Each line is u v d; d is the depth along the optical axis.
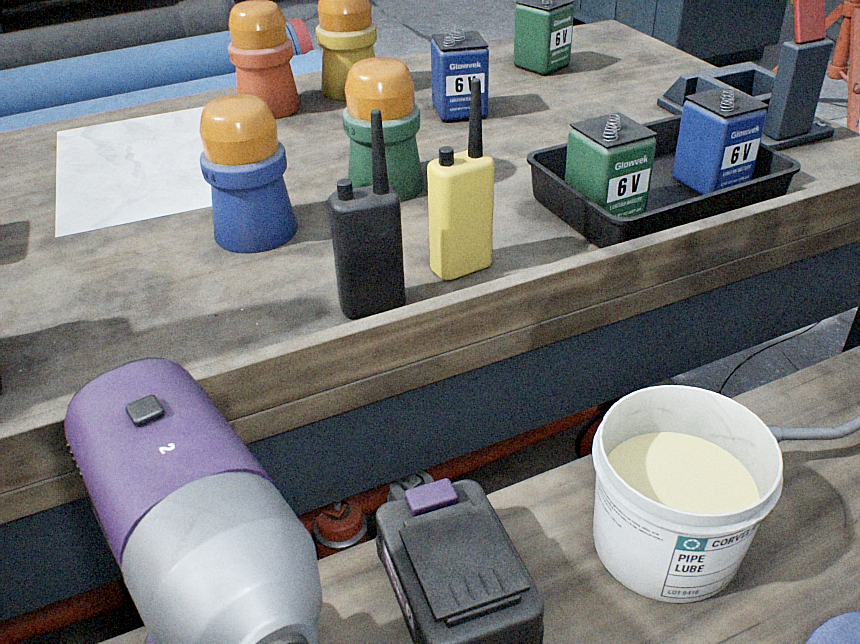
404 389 0.676
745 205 0.823
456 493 0.555
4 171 0.971
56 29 3.094
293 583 0.297
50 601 0.654
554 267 0.684
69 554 0.635
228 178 0.757
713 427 0.579
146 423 0.343
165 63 2.838
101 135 1.048
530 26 1.154
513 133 1.022
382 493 1.219
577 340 0.763
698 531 0.486
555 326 0.716
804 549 0.579
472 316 0.664
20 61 3.019
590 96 1.117
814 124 1.004
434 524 0.531
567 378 0.789
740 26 3.434
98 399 0.359
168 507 0.308
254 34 1.009
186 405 0.356
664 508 0.486
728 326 0.862
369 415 0.697
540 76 1.182
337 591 0.561
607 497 0.529
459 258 0.746
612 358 0.803
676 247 0.729
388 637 0.532
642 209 0.817
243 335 0.699
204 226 0.851
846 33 2.945
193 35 3.234
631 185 0.791
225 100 0.752
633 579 0.546
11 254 0.816
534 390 0.776
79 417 0.359
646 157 0.779
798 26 0.896
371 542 0.594
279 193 0.797
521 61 1.196
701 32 3.359
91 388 0.366
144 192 0.916
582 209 0.794
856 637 0.509
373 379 0.655
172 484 0.316
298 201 0.890
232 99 0.751
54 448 0.557
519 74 1.190
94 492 0.337
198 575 0.288
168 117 1.090
